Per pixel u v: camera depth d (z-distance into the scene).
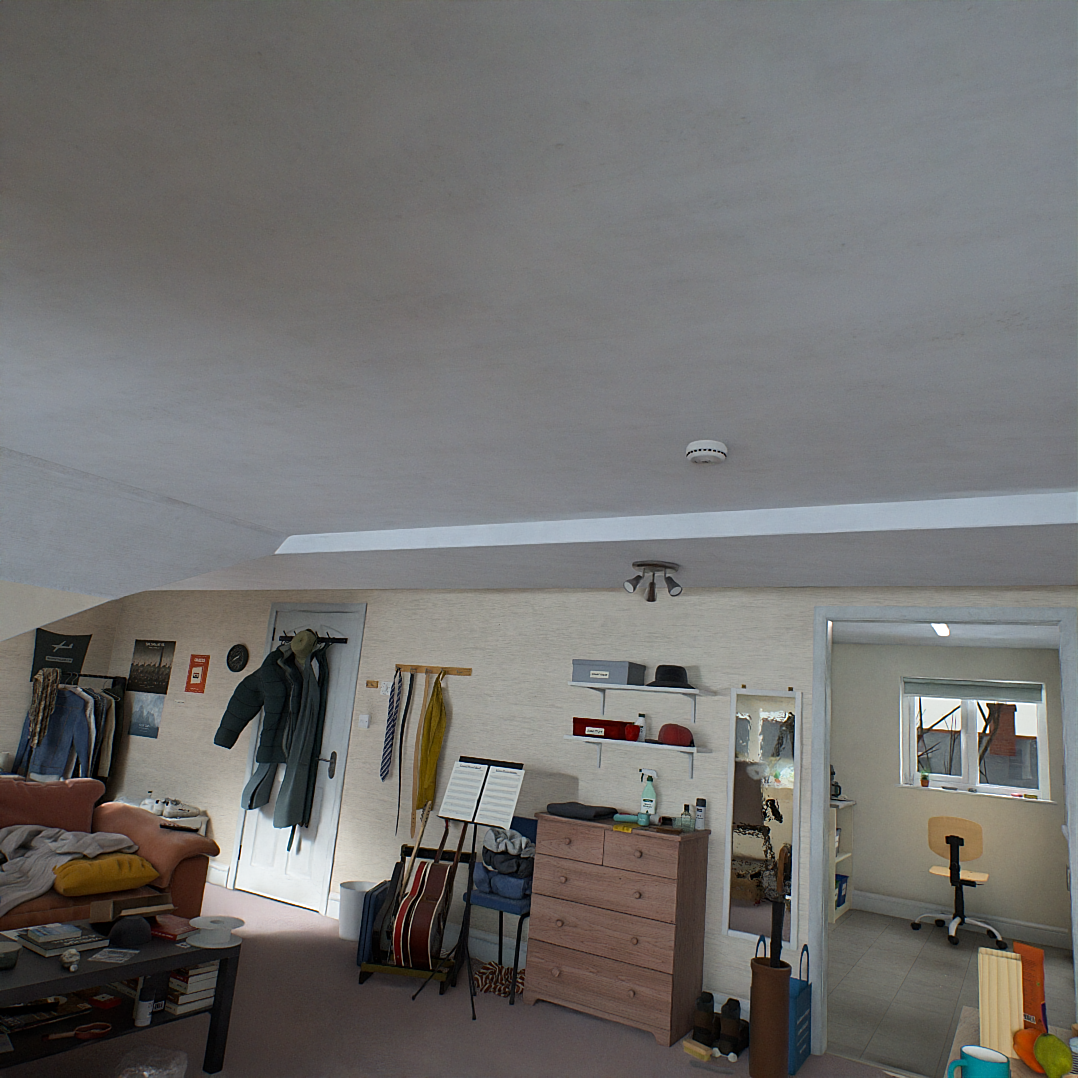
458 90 0.999
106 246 1.434
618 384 1.826
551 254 1.336
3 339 1.881
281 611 6.102
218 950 3.001
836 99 0.961
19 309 1.716
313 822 5.484
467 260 1.376
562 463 2.429
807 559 3.016
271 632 6.086
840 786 6.747
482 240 1.314
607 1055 3.440
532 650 4.897
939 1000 4.608
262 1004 3.662
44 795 4.041
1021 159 1.031
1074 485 2.222
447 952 4.678
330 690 5.674
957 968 5.327
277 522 3.637
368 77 0.991
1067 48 0.865
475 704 5.021
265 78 1.008
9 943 2.652
